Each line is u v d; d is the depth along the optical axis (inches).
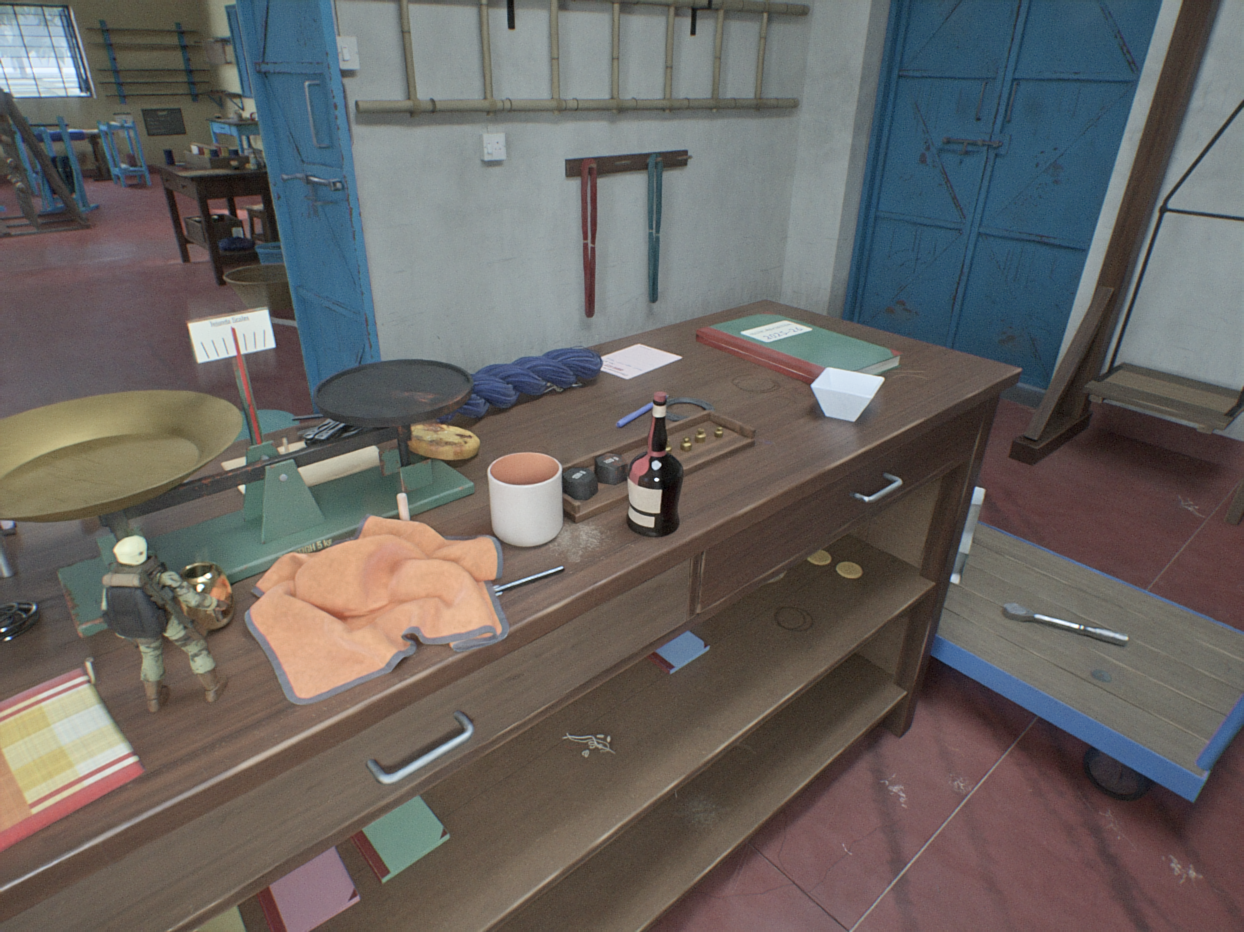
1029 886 56.28
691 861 51.96
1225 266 109.44
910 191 150.53
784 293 170.36
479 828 40.85
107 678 25.46
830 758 59.86
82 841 20.10
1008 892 55.85
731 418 44.87
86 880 21.29
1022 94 130.40
